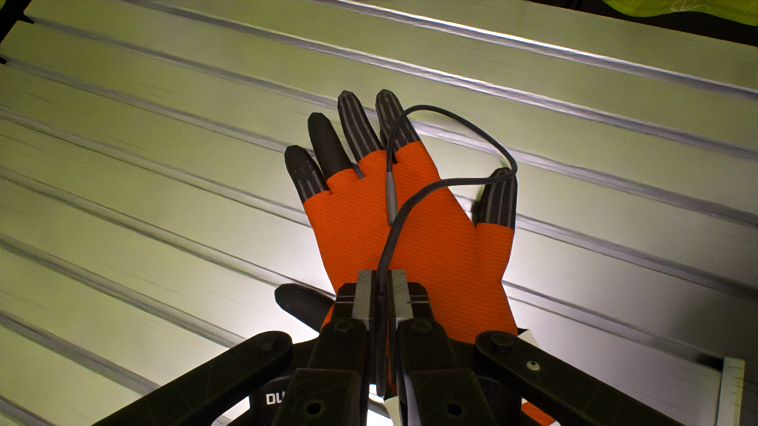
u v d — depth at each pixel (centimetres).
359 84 29.2
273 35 32.2
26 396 24.7
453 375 6.2
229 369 7.3
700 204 24.5
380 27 30.6
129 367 24.6
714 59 26.9
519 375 6.9
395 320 9.3
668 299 22.6
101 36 33.7
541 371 7.0
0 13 42.2
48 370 25.1
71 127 30.8
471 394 5.8
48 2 35.2
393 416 19.1
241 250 26.2
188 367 24.3
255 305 25.0
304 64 30.3
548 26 29.1
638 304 22.7
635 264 23.5
